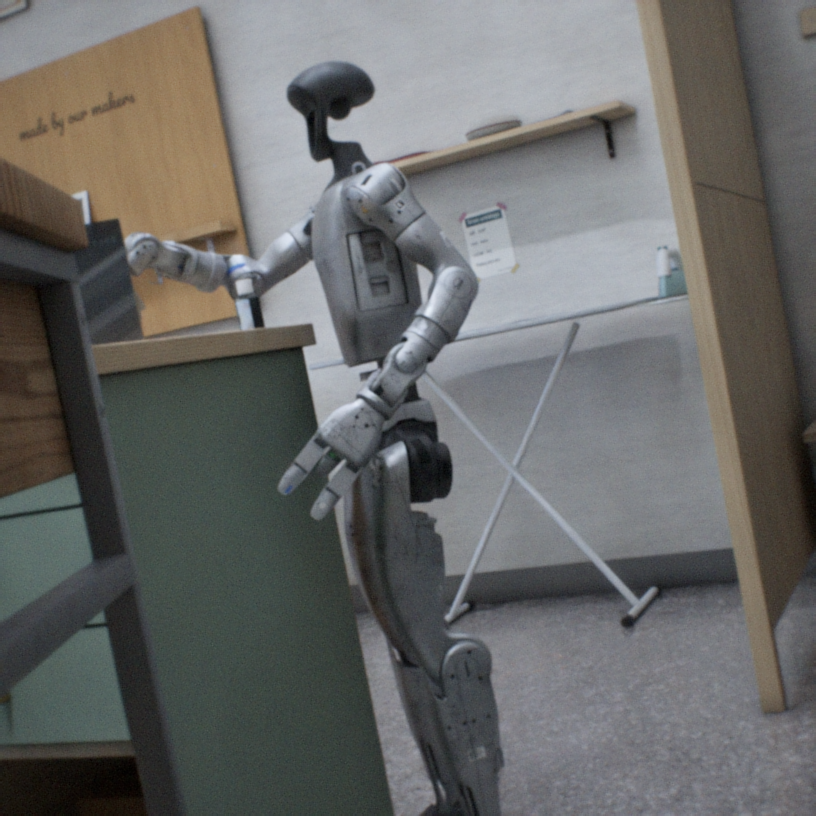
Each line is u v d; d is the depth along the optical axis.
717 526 3.476
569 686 2.754
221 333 1.626
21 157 4.363
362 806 1.795
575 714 2.546
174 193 4.088
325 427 1.617
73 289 0.796
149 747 0.810
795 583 2.788
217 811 1.481
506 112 3.589
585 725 2.463
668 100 2.256
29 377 0.740
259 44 3.929
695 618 3.139
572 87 3.490
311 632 1.739
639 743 2.299
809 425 3.325
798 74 3.215
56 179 4.305
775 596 2.530
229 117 4.016
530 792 2.158
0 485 0.649
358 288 1.782
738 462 2.290
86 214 4.245
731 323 2.542
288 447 1.758
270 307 4.046
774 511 2.676
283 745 1.632
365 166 1.834
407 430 1.819
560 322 3.602
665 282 3.099
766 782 2.001
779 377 3.039
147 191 4.137
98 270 1.576
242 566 1.607
